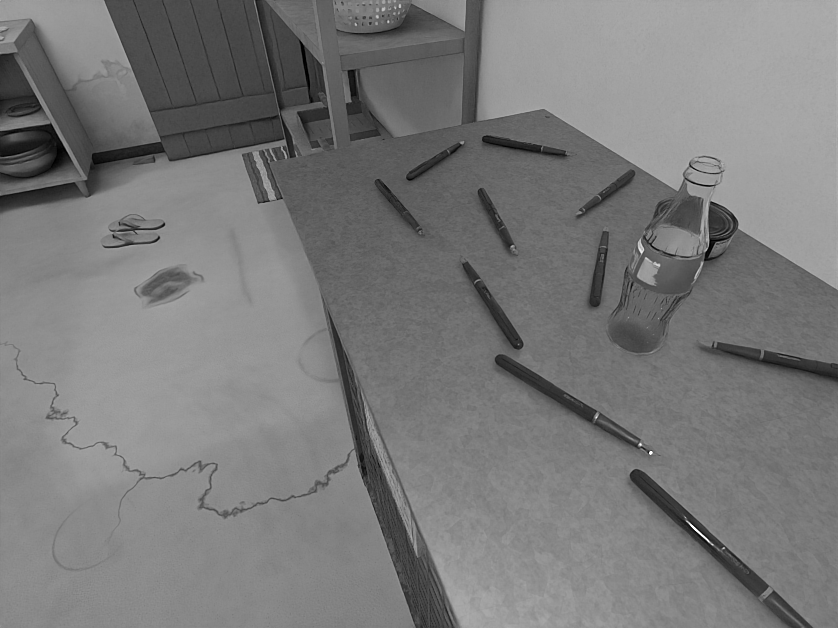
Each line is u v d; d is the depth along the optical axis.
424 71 1.293
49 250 2.182
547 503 0.335
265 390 1.578
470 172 0.686
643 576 0.300
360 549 1.209
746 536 0.316
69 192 2.567
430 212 0.612
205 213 2.382
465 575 0.303
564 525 0.324
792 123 0.489
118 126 2.723
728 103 0.545
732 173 0.564
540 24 0.804
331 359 1.669
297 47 2.686
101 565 1.195
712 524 0.322
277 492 1.323
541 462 0.358
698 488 0.340
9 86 2.422
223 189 2.553
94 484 1.352
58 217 2.386
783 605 0.278
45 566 1.196
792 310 0.468
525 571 0.304
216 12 2.439
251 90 2.730
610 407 0.392
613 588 0.296
